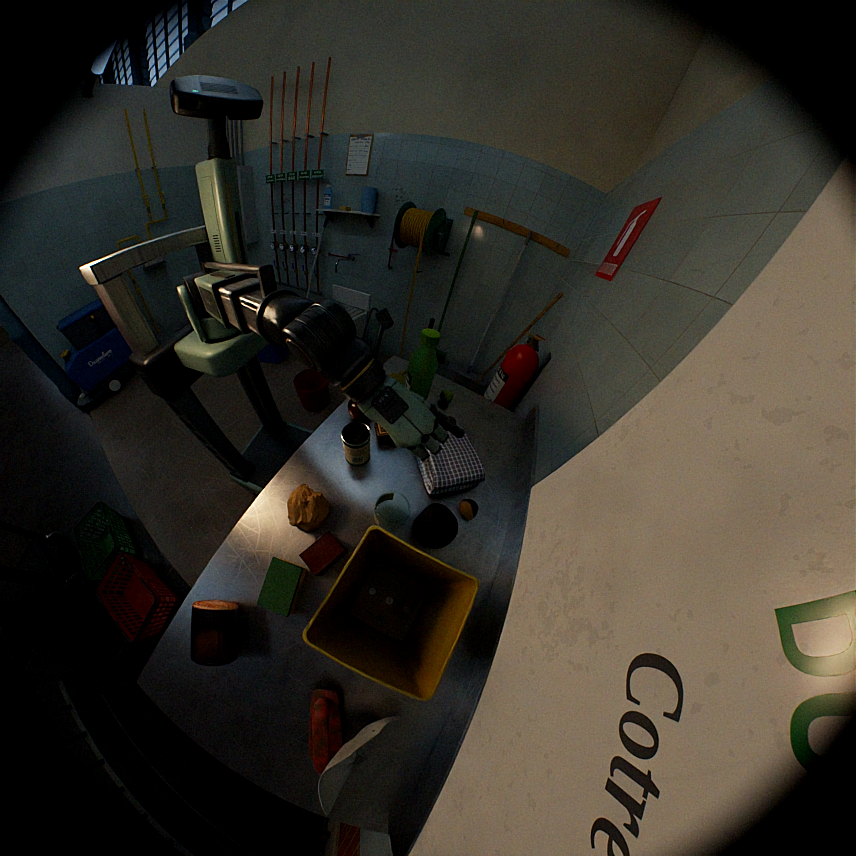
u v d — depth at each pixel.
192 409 0.536
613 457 0.114
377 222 1.295
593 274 0.616
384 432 0.548
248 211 1.273
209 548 0.858
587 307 0.596
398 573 0.398
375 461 0.539
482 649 0.309
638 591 0.059
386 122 0.684
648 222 0.294
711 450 0.051
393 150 0.840
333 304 0.206
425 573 0.354
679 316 0.203
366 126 0.714
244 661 0.214
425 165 0.894
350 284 1.799
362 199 1.086
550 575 0.118
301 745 0.152
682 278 0.196
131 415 1.024
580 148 0.538
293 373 1.810
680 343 0.198
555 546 0.130
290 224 1.426
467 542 0.475
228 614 0.222
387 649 0.272
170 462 1.010
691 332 0.179
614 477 0.107
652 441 0.087
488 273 1.361
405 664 0.249
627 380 0.310
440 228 1.097
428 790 0.121
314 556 0.336
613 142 0.430
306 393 1.439
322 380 1.658
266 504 0.401
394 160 0.897
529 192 0.853
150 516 0.774
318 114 0.628
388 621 0.338
